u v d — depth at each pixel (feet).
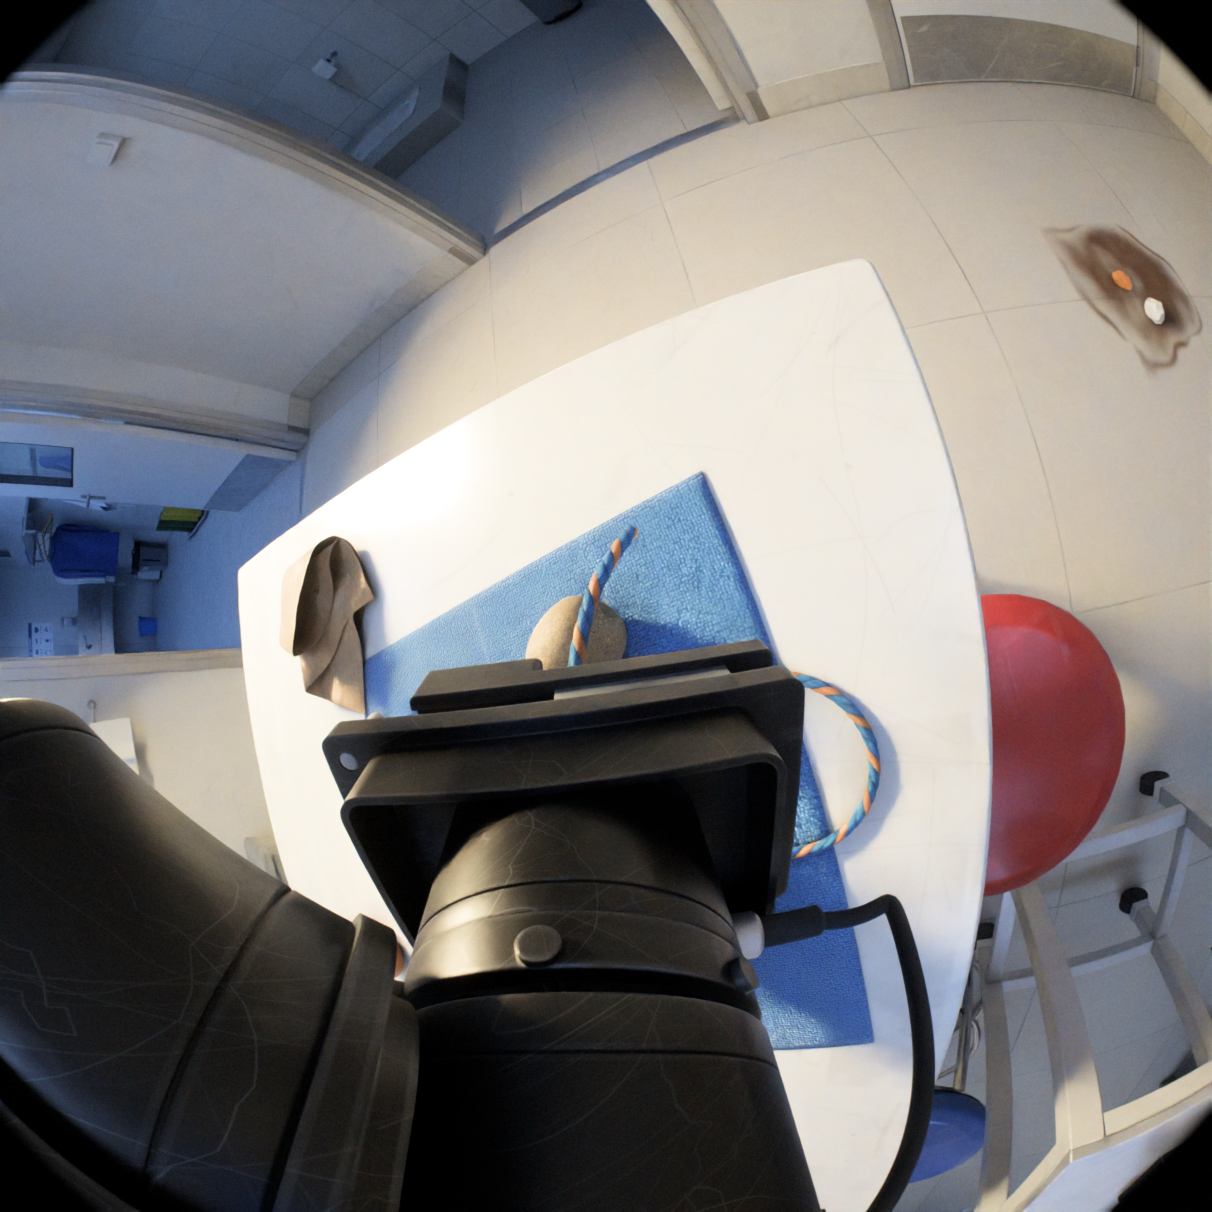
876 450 0.589
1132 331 1.488
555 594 0.865
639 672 0.366
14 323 1.871
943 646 0.546
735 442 0.698
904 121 2.088
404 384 4.996
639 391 0.781
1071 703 1.017
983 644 0.517
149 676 3.991
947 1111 0.959
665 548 0.755
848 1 1.198
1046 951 0.925
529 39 4.355
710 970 0.165
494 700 0.367
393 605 1.129
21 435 2.782
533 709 0.322
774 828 0.276
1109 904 1.555
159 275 2.851
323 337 5.045
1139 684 1.664
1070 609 1.967
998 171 1.784
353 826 0.264
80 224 1.577
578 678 0.365
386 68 4.715
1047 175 1.538
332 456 5.846
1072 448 1.906
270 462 6.268
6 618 9.231
